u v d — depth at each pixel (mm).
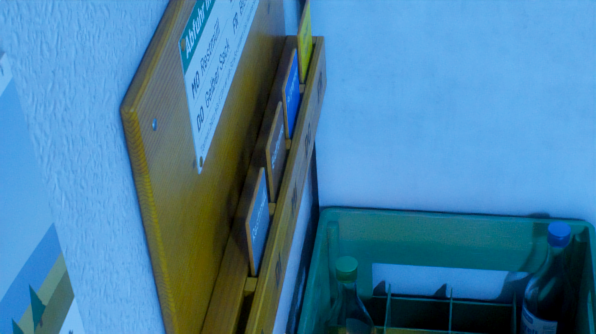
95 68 618
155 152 708
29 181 517
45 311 545
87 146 611
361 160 1500
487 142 1447
